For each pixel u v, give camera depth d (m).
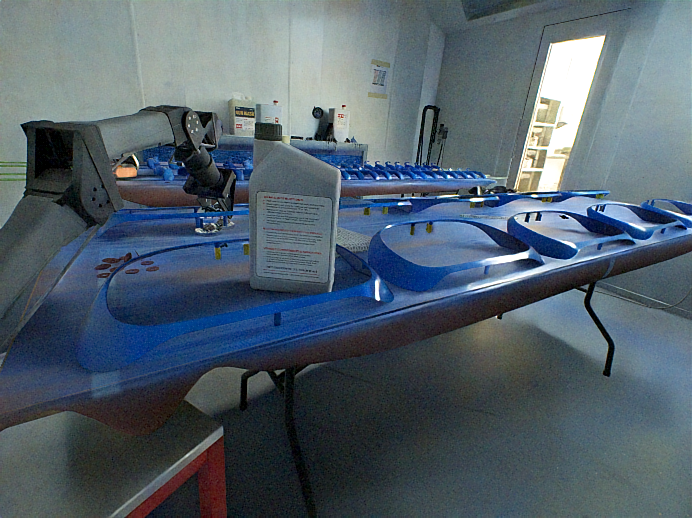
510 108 3.212
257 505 0.996
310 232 0.538
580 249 0.969
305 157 0.510
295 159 0.507
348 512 0.996
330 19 3.149
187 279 0.599
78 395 0.345
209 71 2.780
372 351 0.564
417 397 1.449
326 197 0.518
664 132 2.356
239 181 1.623
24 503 0.364
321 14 3.094
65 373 0.367
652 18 2.348
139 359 0.396
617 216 1.502
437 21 3.662
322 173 0.510
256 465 1.109
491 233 0.935
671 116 2.320
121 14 2.405
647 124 2.423
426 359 1.700
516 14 3.054
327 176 0.510
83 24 2.324
